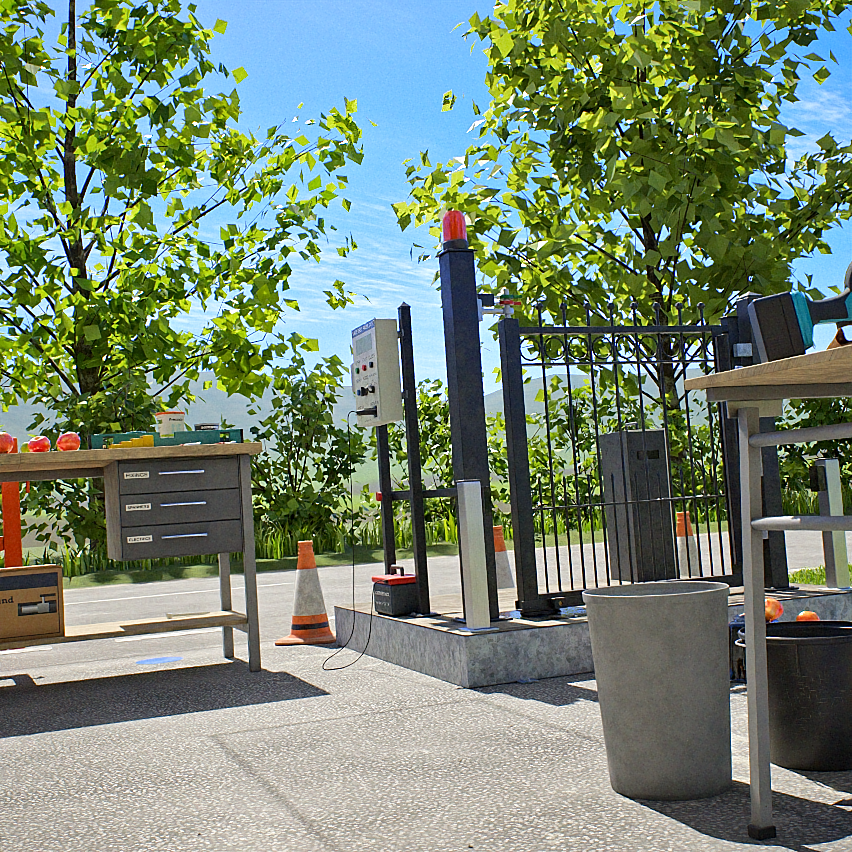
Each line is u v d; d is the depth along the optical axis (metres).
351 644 4.843
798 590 4.402
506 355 4.164
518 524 4.124
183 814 2.372
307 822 2.247
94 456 4.182
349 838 2.121
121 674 4.571
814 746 2.377
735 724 2.883
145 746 3.102
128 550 4.248
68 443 4.288
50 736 3.347
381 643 4.467
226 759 2.868
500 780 2.473
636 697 2.245
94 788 2.658
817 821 2.042
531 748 2.760
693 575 5.920
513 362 4.169
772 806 2.150
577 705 3.268
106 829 2.300
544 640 3.776
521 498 4.133
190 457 4.375
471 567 3.769
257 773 2.693
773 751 2.450
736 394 2.034
